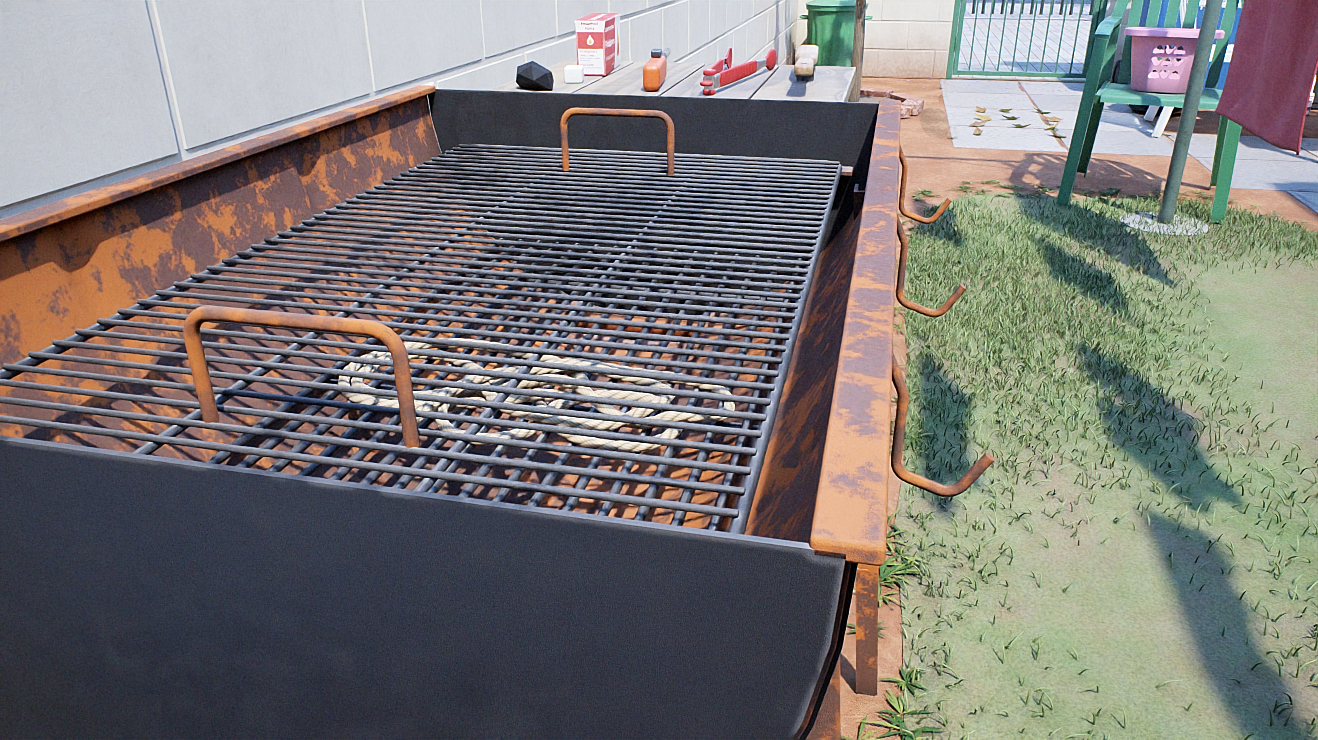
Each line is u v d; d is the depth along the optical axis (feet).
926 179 13.432
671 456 2.355
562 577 1.071
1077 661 4.582
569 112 3.307
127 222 2.370
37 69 2.663
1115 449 6.438
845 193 3.623
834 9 20.653
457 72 5.258
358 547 1.127
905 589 5.062
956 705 4.327
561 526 1.041
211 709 1.324
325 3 3.980
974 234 10.846
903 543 5.432
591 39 4.292
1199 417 6.849
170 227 2.509
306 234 2.699
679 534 1.007
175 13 3.160
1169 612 4.904
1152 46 11.243
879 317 1.520
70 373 1.858
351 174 3.316
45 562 1.278
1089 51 21.315
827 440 1.159
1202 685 4.431
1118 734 4.166
